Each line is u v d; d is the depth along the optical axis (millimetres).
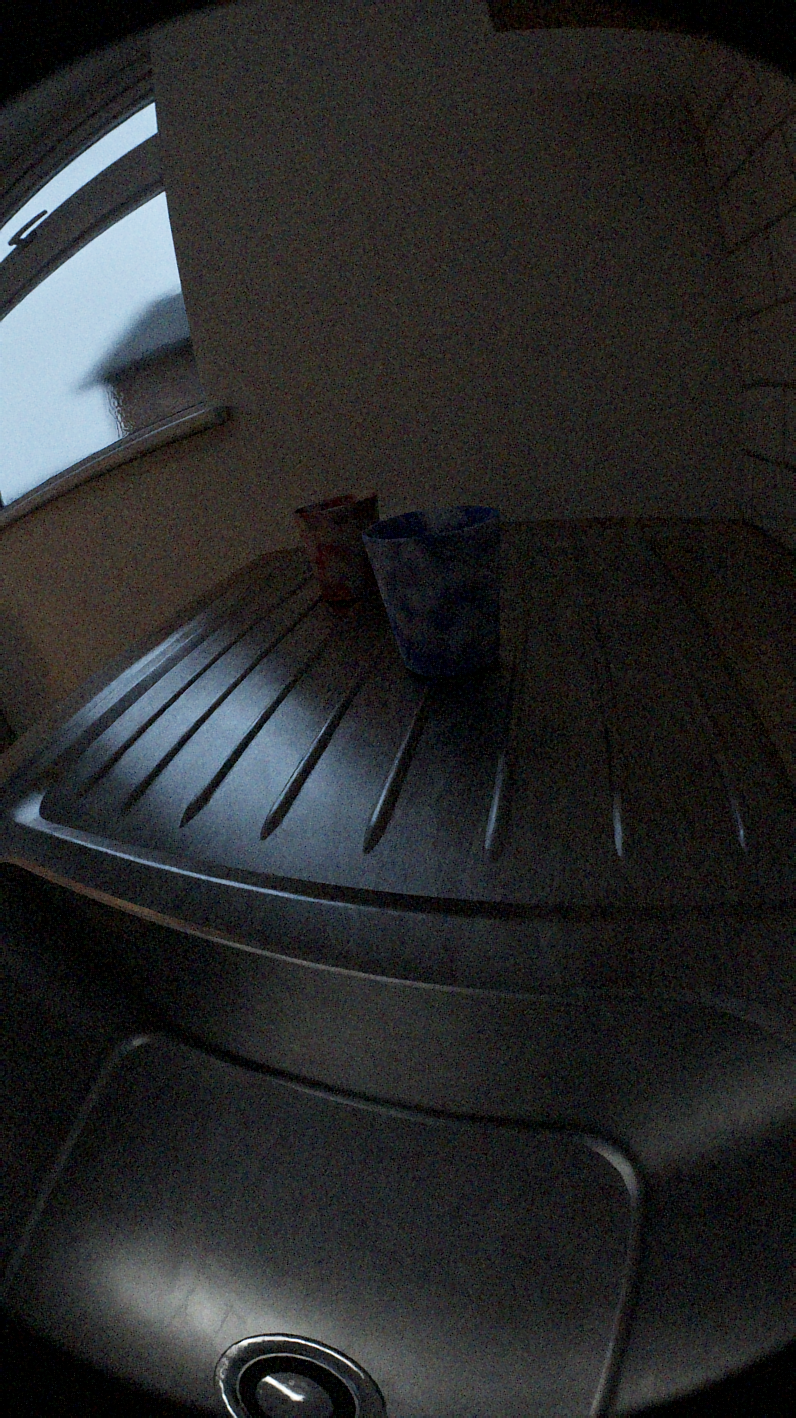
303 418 507
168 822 195
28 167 336
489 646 253
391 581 228
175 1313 92
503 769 187
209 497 592
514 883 145
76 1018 221
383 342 437
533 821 166
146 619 744
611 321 371
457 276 377
